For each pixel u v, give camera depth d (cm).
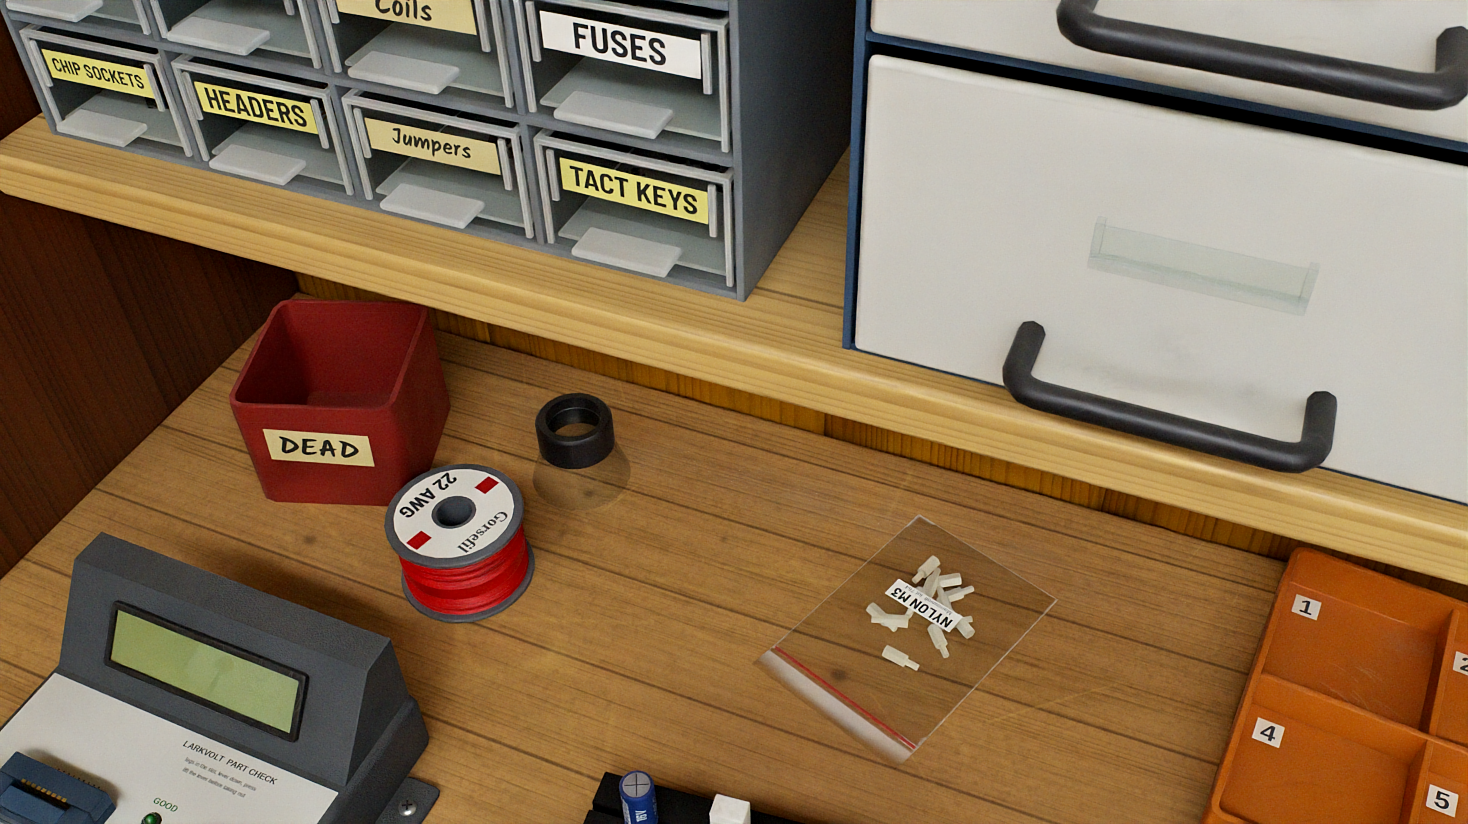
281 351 66.1
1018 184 34.7
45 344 60.5
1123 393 37.8
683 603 59.7
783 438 67.3
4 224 56.6
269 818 48.4
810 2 41.7
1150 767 53.0
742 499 64.3
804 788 52.8
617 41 38.6
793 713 55.4
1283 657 56.3
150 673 51.8
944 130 34.5
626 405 69.4
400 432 61.6
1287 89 30.1
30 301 59.0
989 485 64.6
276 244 47.9
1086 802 52.0
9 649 58.6
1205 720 54.6
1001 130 33.8
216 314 70.9
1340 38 28.9
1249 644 57.3
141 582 52.0
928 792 52.5
